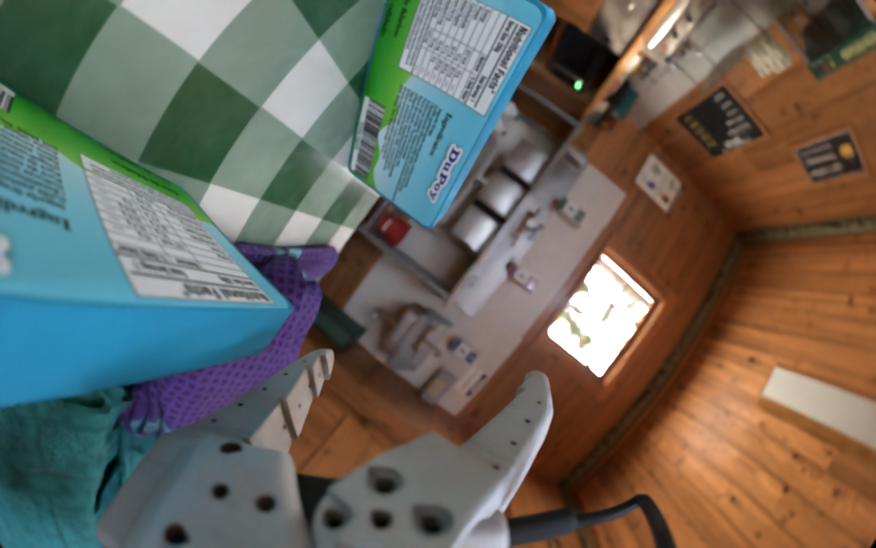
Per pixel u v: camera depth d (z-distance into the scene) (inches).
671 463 60.52
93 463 2.25
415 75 5.27
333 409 63.41
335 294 92.78
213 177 4.23
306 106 5.07
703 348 78.36
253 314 2.57
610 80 49.58
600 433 84.99
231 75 3.20
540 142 85.53
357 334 81.74
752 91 36.43
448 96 5.25
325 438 53.10
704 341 79.73
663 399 81.79
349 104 6.14
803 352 37.42
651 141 81.95
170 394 4.35
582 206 84.63
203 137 3.52
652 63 50.66
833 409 19.47
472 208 71.54
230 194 4.87
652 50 38.81
